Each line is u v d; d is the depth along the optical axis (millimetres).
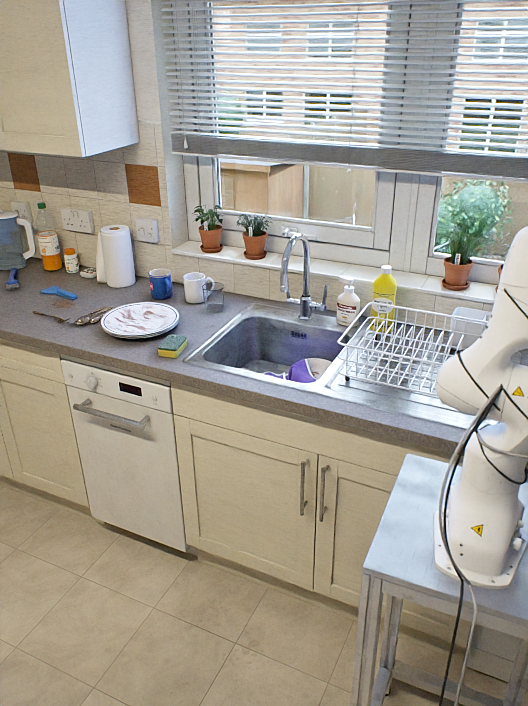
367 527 1838
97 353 1964
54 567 2364
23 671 1986
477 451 1149
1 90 2053
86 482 2361
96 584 2289
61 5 1817
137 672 1977
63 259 2710
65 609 2194
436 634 1896
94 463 2285
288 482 1901
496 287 1982
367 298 2143
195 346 1995
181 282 2475
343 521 1870
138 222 2403
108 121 2094
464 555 1160
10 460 2535
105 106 2067
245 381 1796
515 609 1102
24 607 2204
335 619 2139
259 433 1853
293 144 2046
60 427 2296
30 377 2230
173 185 2343
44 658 2025
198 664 1998
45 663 2010
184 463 2064
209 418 1919
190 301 2293
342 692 1907
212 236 2335
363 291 2138
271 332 2189
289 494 1921
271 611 2173
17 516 2613
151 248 2467
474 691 1760
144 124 2231
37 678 1964
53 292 2401
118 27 2048
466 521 1175
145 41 2088
